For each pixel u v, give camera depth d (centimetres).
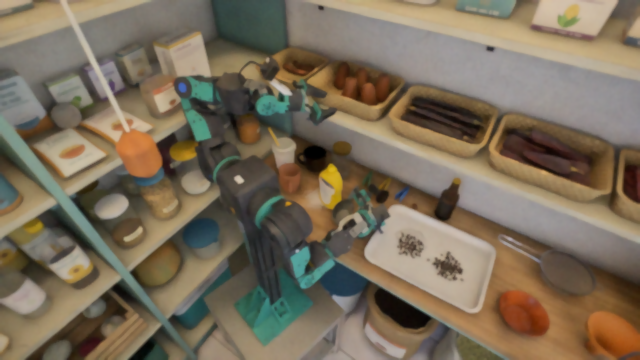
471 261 108.3
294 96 85.1
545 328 89.5
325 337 173.0
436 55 96.4
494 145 82.2
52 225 113.8
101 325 127.3
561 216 104.5
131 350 121.2
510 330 93.2
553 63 81.6
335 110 90.1
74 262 91.1
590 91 80.8
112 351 115.7
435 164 119.8
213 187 127.7
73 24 15.2
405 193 126.7
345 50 112.5
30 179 79.6
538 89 86.8
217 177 82.2
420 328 137.9
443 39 92.7
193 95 85.7
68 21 65.0
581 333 92.9
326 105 101.6
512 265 107.8
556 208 76.0
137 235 106.0
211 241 140.8
